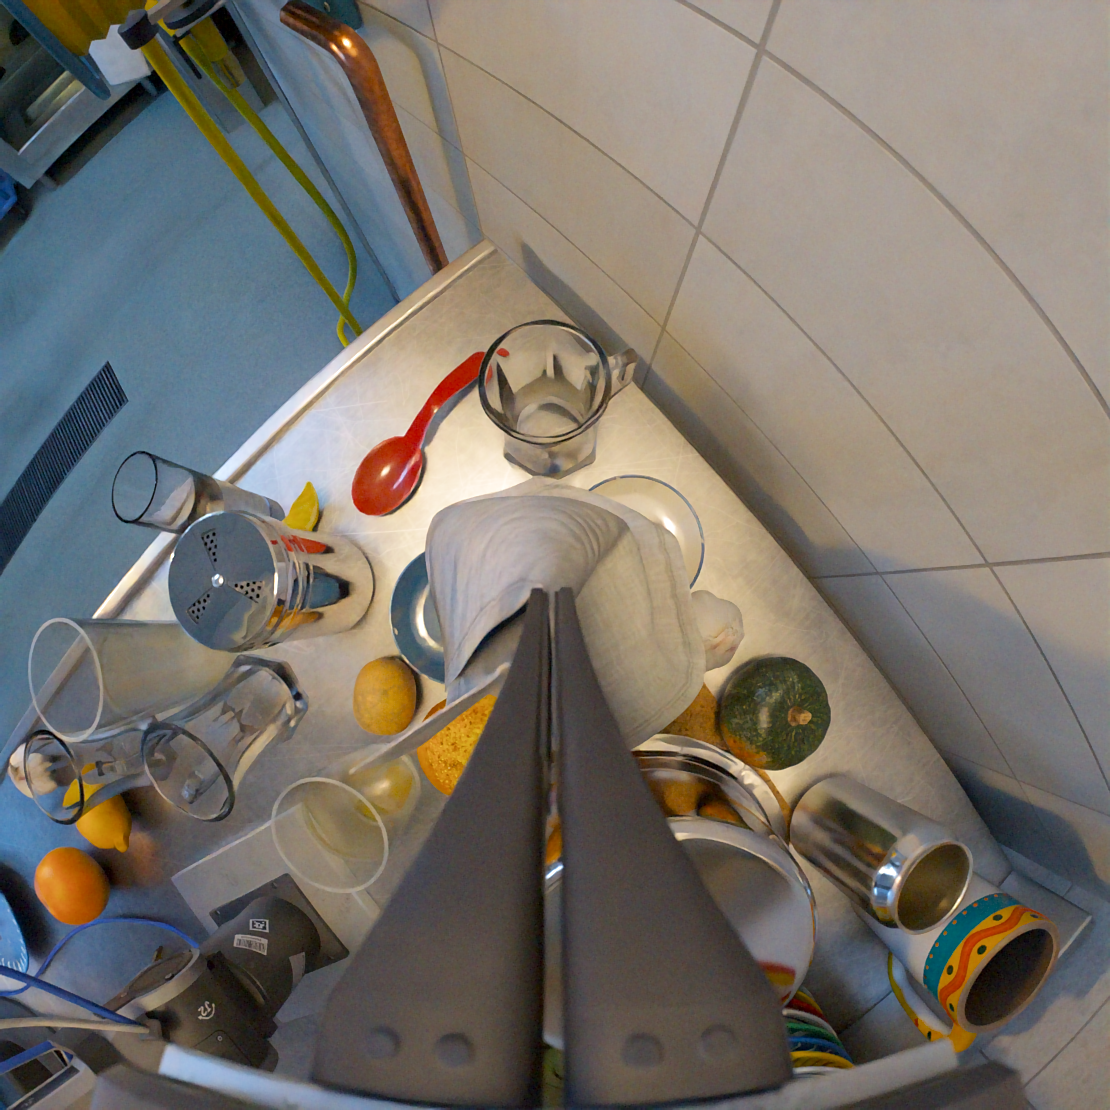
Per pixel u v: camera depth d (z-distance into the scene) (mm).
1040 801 271
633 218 247
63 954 337
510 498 270
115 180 1344
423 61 257
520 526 202
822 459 273
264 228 1296
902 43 83
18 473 1266
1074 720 197
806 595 351
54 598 1231
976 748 322
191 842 346
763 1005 51
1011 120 76
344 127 472
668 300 285
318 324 1265
